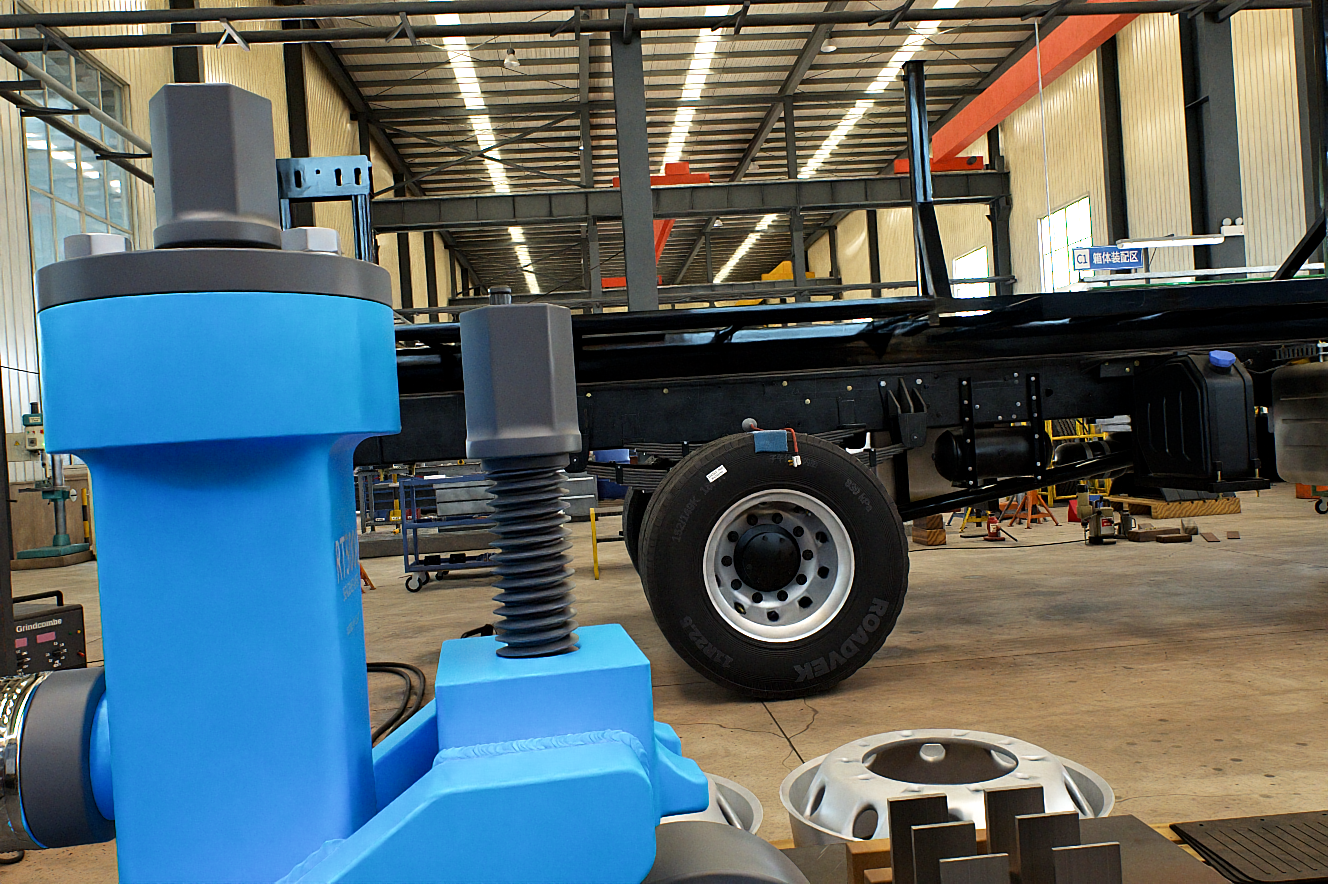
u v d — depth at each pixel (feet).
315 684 0.623
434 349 14.622
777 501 14.012
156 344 0.580
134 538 0.605
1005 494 17.667
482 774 0.602
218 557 0.613
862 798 5.933
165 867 0.607
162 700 0.607
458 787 0.582
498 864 0.584
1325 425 15.021
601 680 0.653
